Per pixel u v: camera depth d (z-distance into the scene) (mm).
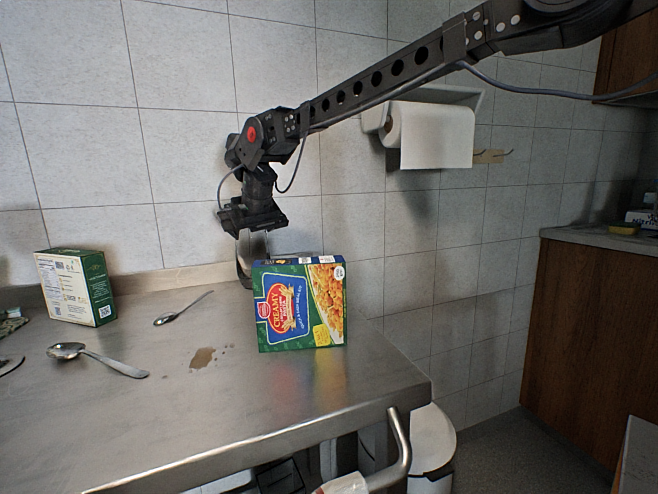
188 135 636
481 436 1243
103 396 336
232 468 273
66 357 395
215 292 644
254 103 670
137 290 647
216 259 709
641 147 1238
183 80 612
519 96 944
